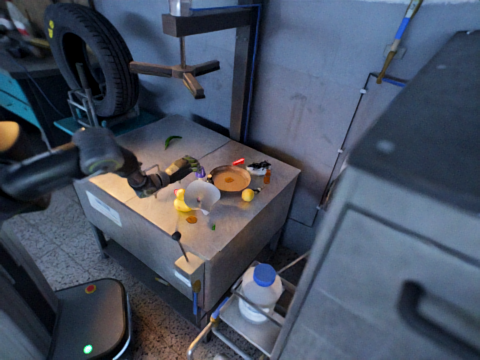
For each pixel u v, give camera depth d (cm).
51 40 170.4
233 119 162.0
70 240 193.7
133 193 123.6
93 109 158.3
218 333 100.7
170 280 133.4
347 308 49.3
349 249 42.5
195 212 118.1
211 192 121.6
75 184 143.5
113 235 149.1
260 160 153.4
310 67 132.6
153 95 208.8
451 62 70.0
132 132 162.9
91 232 200.3
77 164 62.8
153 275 167.6
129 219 125.7
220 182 134.4
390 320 44.8
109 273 177.3
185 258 101.6
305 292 54.6
